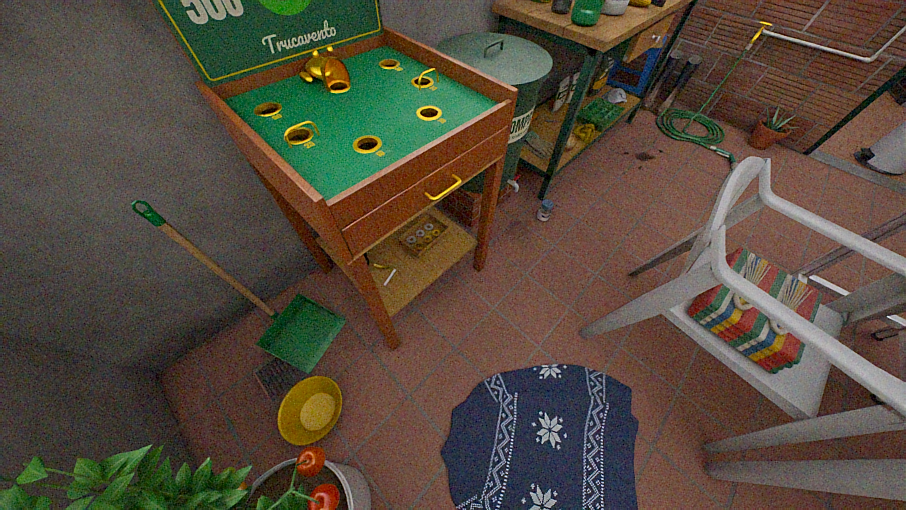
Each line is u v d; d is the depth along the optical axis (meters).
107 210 0.784
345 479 0.769
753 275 0.942
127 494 0.442
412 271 1.222
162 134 0.775
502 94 0.810
